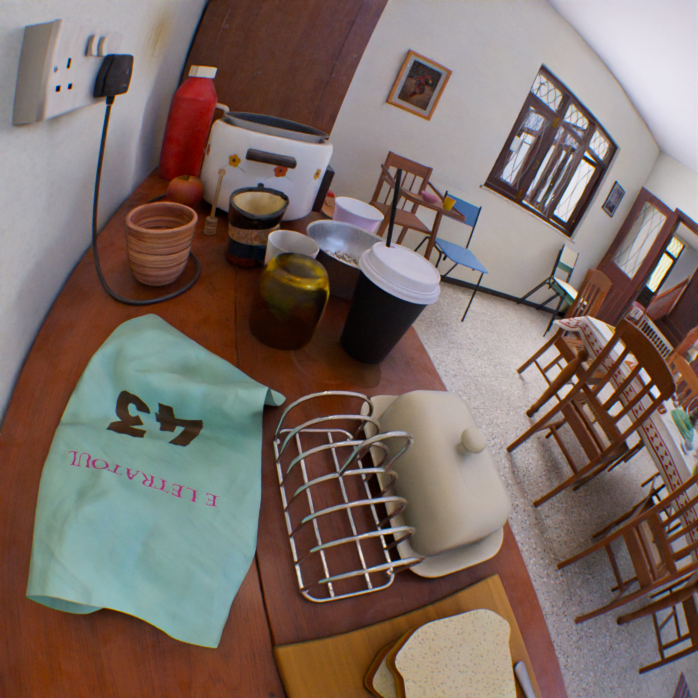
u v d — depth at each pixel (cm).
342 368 37.8
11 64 7.8
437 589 22.0
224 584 16.8
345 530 24.3
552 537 126.6
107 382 24.2
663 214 219.6
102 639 11.0
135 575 13.7
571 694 55.9
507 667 13.5
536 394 215.7
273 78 66.2
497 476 25.4
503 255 287.6
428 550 22.8
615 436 108.7
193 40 53.9
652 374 91.3
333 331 42.1
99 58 16.1
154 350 26.9
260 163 47.7
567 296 289.9
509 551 26.3
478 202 242.3
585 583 106.7
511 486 145.3
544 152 217.3
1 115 9.9
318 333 41.0
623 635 78.3
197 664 12.7
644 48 79.0
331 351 39.3
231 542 19.1
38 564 10.1
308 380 34.9
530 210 260.4
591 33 109.8
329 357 38.6
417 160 209.3
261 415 25.0
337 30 58.4
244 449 25.8
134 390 23.5
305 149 48.5
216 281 41.7
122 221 45.2
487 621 16.7
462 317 250.4
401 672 13.1
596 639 79.1
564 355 189.2
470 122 191.0
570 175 236.3
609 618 88.6
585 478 139.4
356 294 36.0
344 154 197.7
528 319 316.4
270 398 27.6
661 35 55.1
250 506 22.1
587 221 274.1
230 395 24.3
